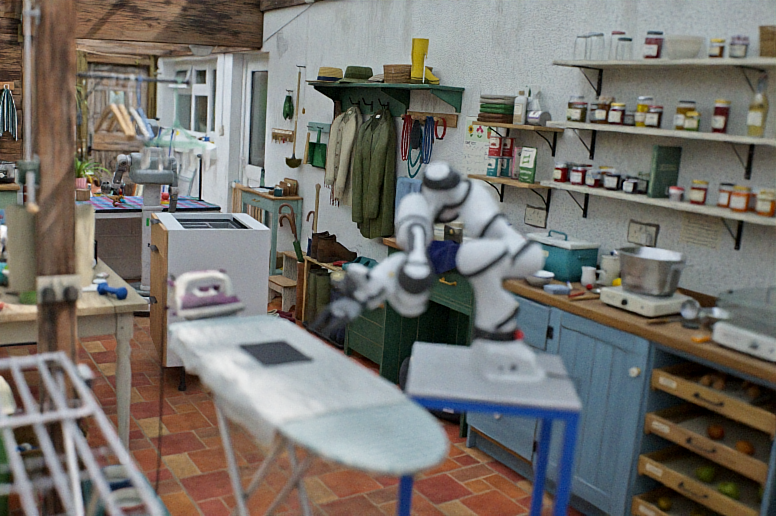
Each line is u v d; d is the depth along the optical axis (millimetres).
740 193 2838
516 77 4119
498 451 3640
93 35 6095
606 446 2993
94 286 3352
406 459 1575
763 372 2408
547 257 3573
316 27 6019
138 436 3625
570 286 3363
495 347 2120
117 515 1348
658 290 2963
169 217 4409
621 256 3042
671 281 2960
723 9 3059
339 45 5723
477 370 2142
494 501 3250
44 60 2421
